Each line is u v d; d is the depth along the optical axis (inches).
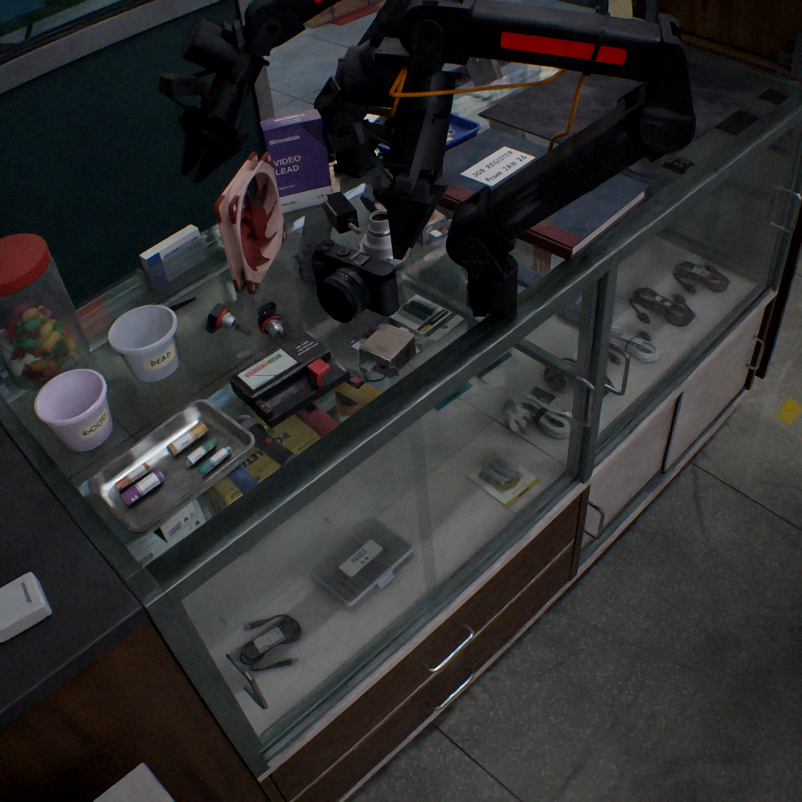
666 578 69.15
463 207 37.35
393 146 33.61
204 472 33.58
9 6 127.81
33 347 37.37
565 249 41.95
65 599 30.06
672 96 29.22
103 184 89.44
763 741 57.63
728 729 58.77
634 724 60.13
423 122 32.06
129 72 84.62
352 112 46.99
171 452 34.52
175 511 32.30
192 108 47.04
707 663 63.00
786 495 73.91
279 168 45.78
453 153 49.67
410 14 29.60
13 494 34.08
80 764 31.94
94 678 30.07
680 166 66.34
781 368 85.82
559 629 66.81
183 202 98.65
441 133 33.01
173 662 33.23
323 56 157.57
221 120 44.33
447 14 29.32
